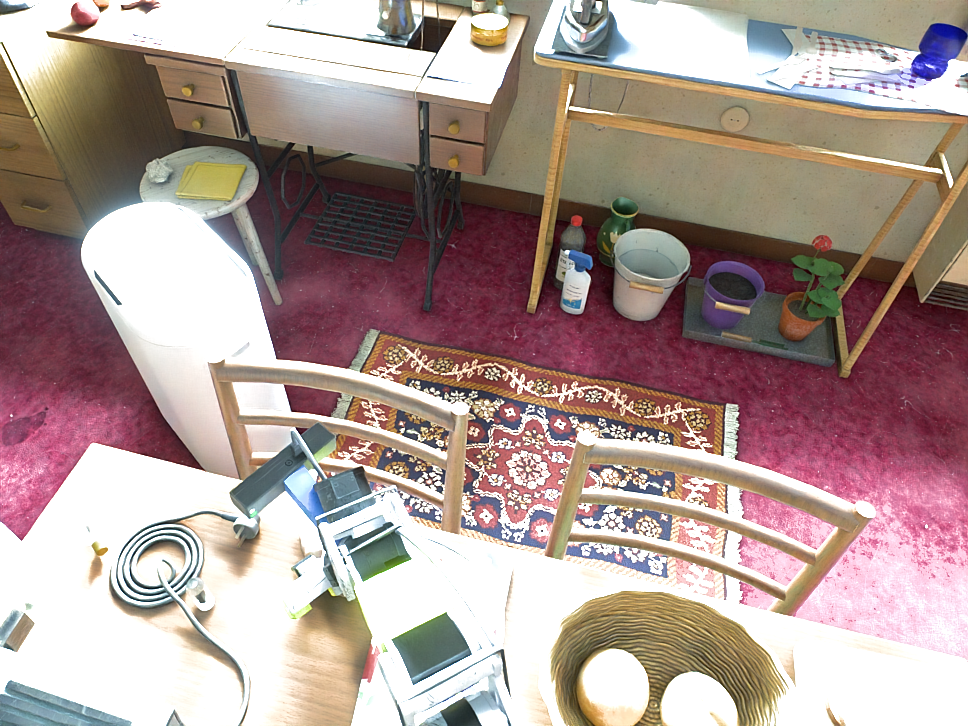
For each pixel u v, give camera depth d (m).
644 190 2.376
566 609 0.868
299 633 0.836
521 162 2.412
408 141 1.781
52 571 0.872
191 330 1.367
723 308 2.098
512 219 2.539
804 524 1.794
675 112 2.141
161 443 1.875
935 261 2.108
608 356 2.135
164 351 1.400
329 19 1.829
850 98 1.512
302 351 2.101
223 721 0.771
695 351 2.163
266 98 1.787
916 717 0.758
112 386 1.989
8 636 0.698
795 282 2.383
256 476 0.738
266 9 1.869
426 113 1.715
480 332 2.178
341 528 0.675
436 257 2.210
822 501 0.851
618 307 2.239
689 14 1.701
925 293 2.128
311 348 2.110
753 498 1.838
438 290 2.290
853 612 1.649
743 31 1.696
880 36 1.842
